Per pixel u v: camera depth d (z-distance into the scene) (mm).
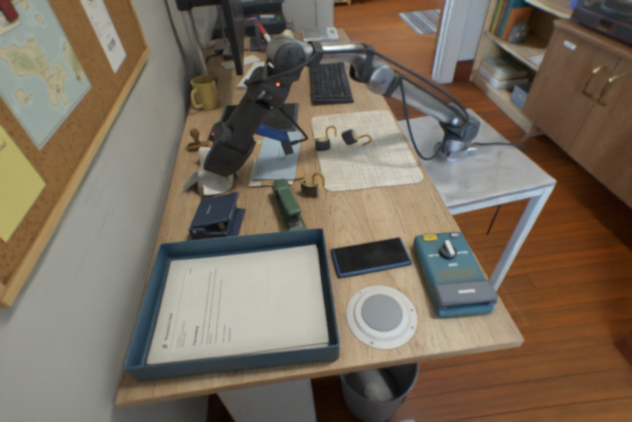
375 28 3908
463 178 1008
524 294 1485
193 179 875
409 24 3932
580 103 1711
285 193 801
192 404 951
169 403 804
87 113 588
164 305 657
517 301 1463
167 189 966
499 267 1261
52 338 466
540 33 2457
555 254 1623
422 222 788
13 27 450
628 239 1665
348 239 764
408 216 803
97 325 566
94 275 574
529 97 2044
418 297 655
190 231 758
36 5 499
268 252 736
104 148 656
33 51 478
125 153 739
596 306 1433
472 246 1679
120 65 736
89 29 632
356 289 674
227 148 800
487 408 1190
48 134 483
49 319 464
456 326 611
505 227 1753
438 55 2787
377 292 655
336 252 728
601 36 1603
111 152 680
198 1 1136
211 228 768
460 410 1190
